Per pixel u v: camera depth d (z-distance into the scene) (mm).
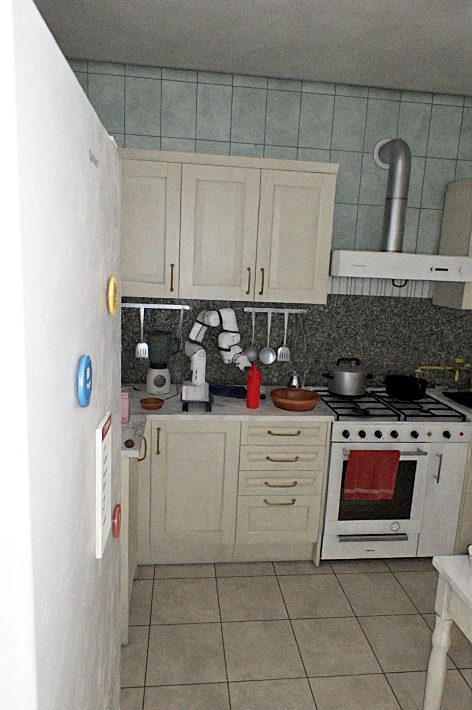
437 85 2744
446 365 3206
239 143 2796
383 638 2211
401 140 2712
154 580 2538
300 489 2617
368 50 2347
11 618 376
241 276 2614
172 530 2587
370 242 2992
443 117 2897
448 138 2924
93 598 677
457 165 2961
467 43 2229
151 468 2499
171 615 2293
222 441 2522
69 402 496
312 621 2297
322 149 2855
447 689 1956
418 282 3075
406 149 2674
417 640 2209
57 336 440
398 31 2148
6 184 318
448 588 1490
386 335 3119
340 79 2723
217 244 2567
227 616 2303
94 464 658
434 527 2746
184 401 2529
